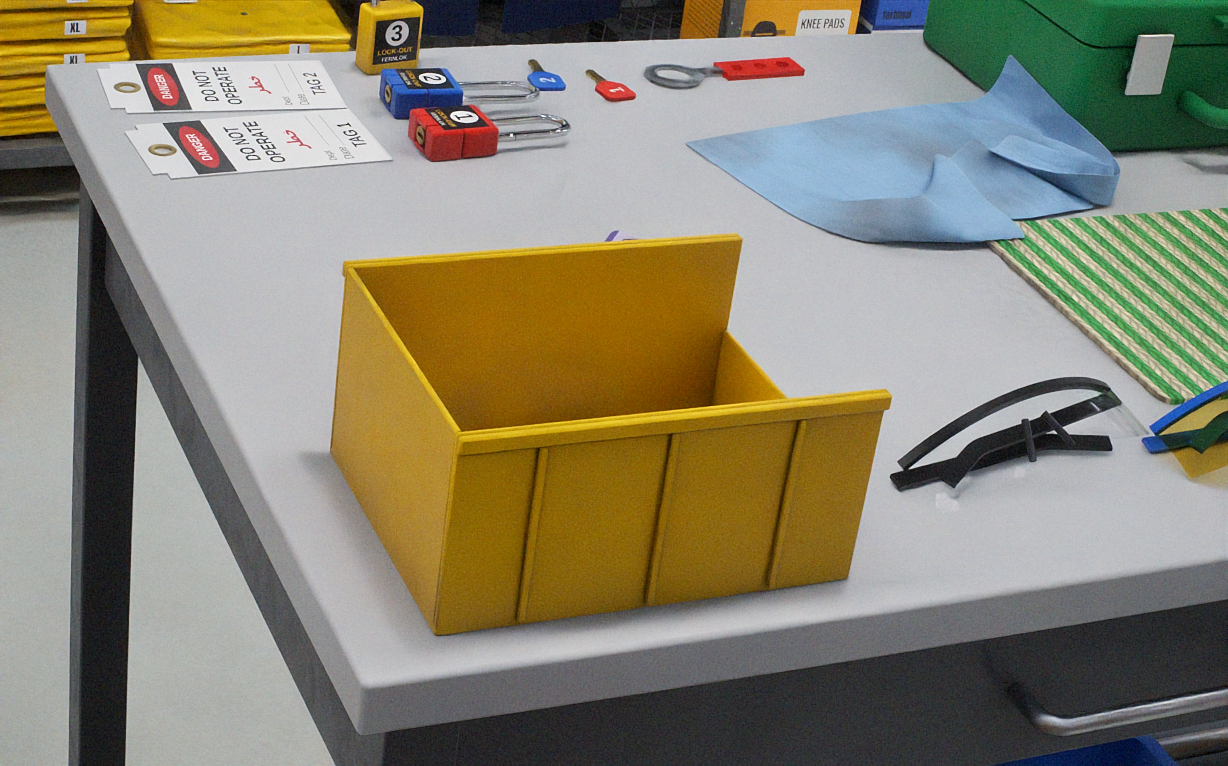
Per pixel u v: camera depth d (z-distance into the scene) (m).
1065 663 1.182
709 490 1.036
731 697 1.101
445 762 1.049
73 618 1.665
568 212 1.395
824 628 1.070
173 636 2.405
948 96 1.635
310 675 1.161
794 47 1.676
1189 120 1.595
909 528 1.143
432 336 1.120
